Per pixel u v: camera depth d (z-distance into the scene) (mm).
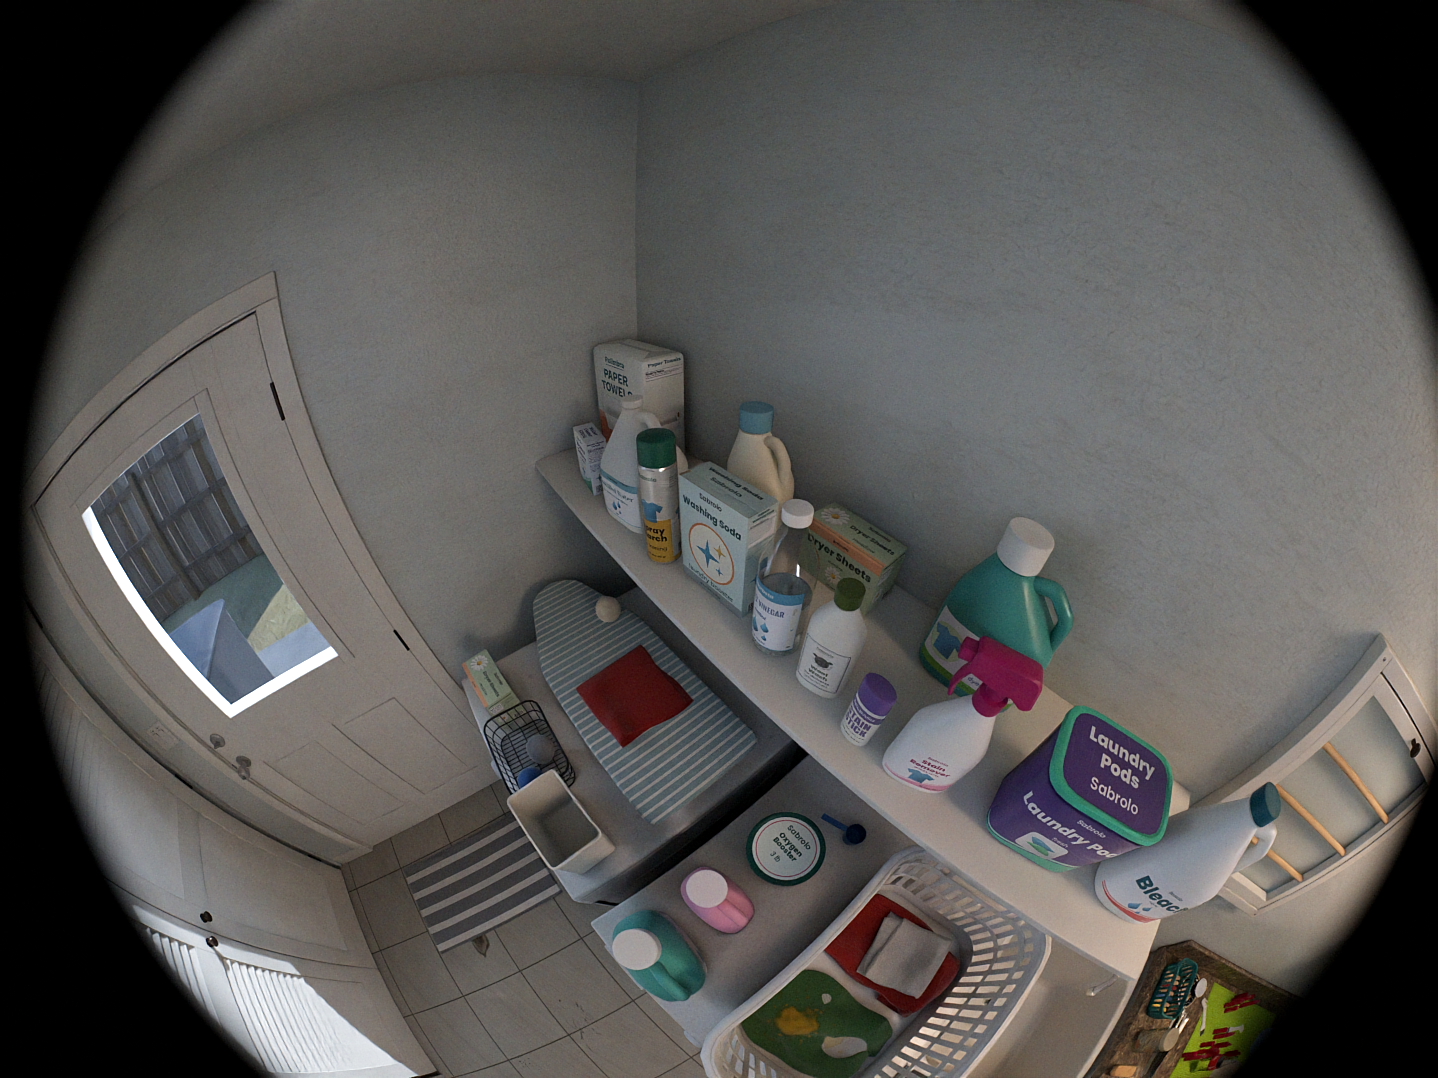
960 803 424
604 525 841
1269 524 220
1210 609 311
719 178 634
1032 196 314
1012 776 409
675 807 707
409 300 611
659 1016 816
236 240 222
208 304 233
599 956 994
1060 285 348
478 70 367
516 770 793
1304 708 165
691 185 690
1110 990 327
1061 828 288
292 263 362
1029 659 309
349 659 820
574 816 730
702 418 1002
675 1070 615
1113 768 281
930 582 688
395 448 745
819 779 850
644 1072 589
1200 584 320
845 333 617
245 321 332
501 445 955
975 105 286
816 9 301
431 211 533
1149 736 412
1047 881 313
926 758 397
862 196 475
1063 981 485
